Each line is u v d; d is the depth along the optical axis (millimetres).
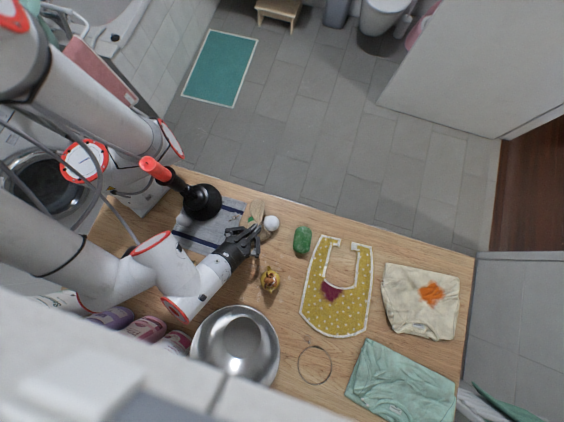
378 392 578
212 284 456
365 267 653
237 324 620
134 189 605
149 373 117
